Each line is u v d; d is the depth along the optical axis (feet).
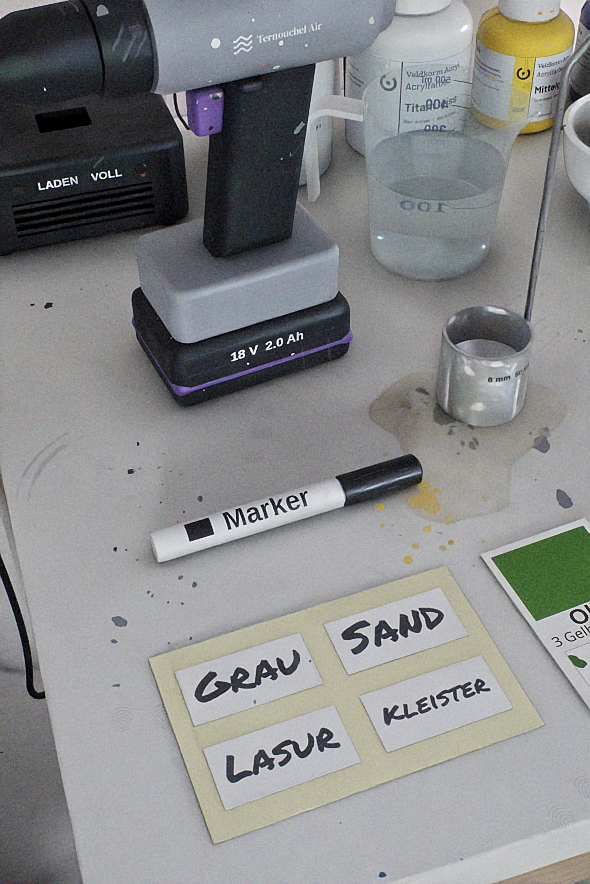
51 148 2.393
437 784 1.577
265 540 1.899
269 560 1.868
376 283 2.406
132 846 1.517
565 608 1.784
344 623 1.768
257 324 2.093
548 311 2.332
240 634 1.757
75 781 1.586
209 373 2.086
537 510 1.940
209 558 1.872
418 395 2.152
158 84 1.741
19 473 2.016
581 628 1.757
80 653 1.740
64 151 2.383
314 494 1.906
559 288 2.387
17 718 3.485
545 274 2.423
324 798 1.560
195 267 2.027
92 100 2.541
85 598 1.816
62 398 2.157
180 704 1.669
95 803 1.562
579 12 7.001
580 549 1.870
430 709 1.657
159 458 2.040
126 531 1.916
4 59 1.637
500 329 2.121
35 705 3.471
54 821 3.925
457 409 2.085
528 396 2.147
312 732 1.632
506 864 1.543
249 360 2.110
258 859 1.503
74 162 2.375
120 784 1.582
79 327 2.311
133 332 2.297
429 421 2.101
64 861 4.117
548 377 2.185
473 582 1.830
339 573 1.847
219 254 2.035
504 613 1.786
